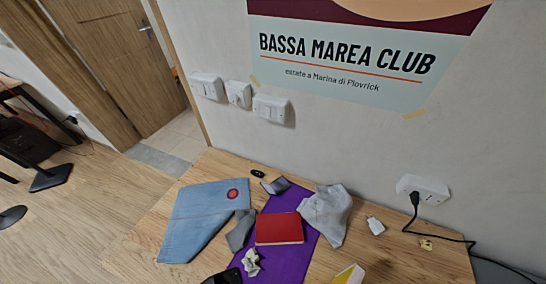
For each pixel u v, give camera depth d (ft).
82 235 4.591
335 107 1.884
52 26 4.231
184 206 2.527
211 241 2.224
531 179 1.600
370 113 1.777
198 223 2.357
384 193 2.471
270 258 2.090
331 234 2.216
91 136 6.566
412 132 1.739
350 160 2.307
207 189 2.711
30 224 4.780
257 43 1.748
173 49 2.224
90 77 5.105
